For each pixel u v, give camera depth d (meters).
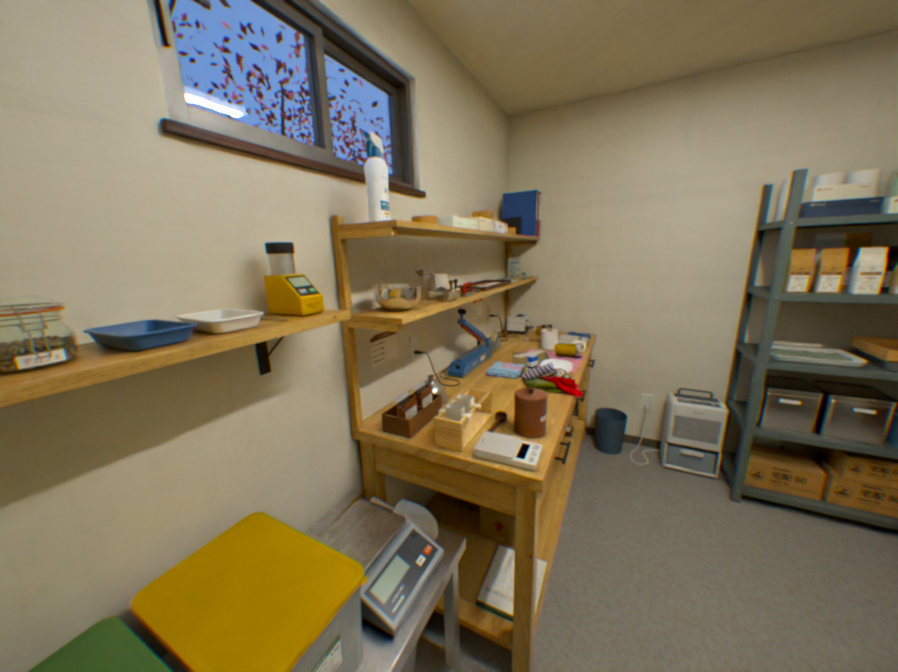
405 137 1.506
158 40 0.703
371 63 1.281
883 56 1.686
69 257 0.596
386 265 1.387
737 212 2.064
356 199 1.204
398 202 1.423
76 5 0.579
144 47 0.661
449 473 1.129
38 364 0.463
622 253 2.393
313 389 1.104
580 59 1.813
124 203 0.654
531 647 1.148
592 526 1.864
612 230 2.391
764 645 1.286
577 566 1.631
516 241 2.662
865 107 1.747
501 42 1.645
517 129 2.534
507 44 1.662
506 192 2.631
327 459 1.186
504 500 1.051
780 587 1.501
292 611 0.633
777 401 1.848
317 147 1.096
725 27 1.587
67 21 0.571
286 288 0.830
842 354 1.854
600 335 2.578
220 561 0.744
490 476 1.024
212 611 0.638
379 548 0.918
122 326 0.634
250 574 0.710
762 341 1.791
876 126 1.744
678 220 2.206
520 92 2.165
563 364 1.829
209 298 0.803
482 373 1.805
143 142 0.672
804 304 2.015
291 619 0.619
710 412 2.135
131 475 0.700
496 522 1.563
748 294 2.117
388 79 1.401
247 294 0.884
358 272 1.245
